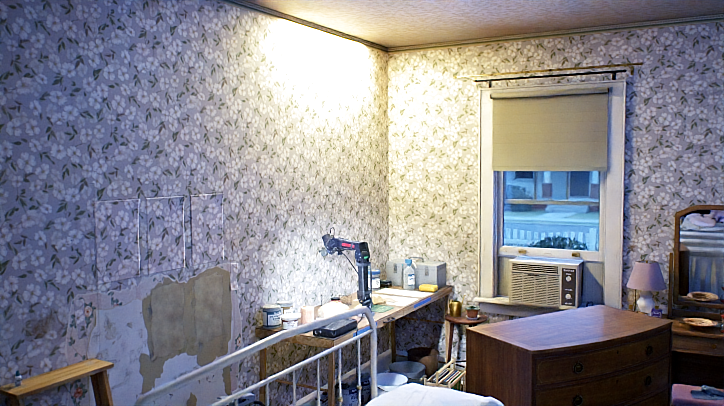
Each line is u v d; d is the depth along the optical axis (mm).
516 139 4791
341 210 4735
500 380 3084
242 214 3763
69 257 2770
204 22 3447
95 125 2867
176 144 3296
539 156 4712
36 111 2618
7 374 2538
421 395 2590
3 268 2514
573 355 2972
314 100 4388
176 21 3272
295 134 4205
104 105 2906
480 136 4942
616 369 3103
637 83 4386
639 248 4443
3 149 2501
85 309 2847
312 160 4386
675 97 4274
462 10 4013
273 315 3803
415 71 5206
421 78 5183
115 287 2986
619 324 3338
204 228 3489
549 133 4667
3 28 2487
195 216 3427
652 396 3293
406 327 5387
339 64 4657
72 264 2784
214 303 3574
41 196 2648
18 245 2566
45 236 2668
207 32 3469
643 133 4386
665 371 3376
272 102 3983
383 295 4739
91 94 2845
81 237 2820
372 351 3077
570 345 2966
